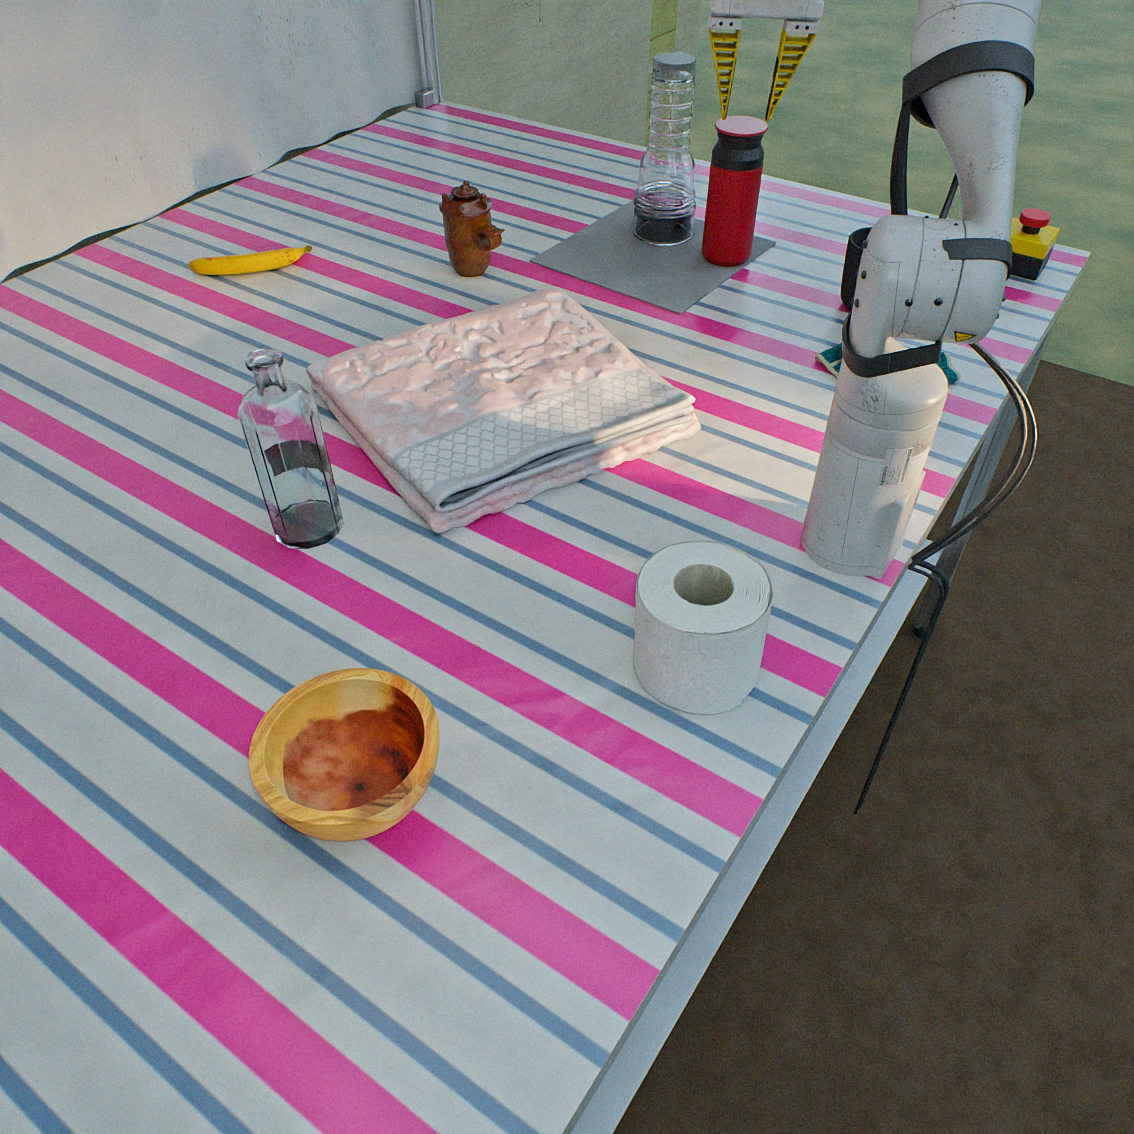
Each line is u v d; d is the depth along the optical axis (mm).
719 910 1297
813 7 1110
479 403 1019
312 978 620
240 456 1038
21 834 699
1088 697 1846
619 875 672
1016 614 2011
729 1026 1402
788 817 1402
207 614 863
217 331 1237
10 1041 592
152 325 1251
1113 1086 1336
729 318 1251
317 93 1687
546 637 839
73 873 676
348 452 1041
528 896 661
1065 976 1451
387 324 1247
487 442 979
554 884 667
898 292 692
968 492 1696
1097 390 2635
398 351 1103
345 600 874
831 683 798
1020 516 2244
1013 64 680
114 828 702
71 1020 601
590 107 2499
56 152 1361
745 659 740
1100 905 1534
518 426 1002
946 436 1054
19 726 772
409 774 662
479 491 931
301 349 1202
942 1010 1416
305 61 1639
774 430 1065
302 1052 586
